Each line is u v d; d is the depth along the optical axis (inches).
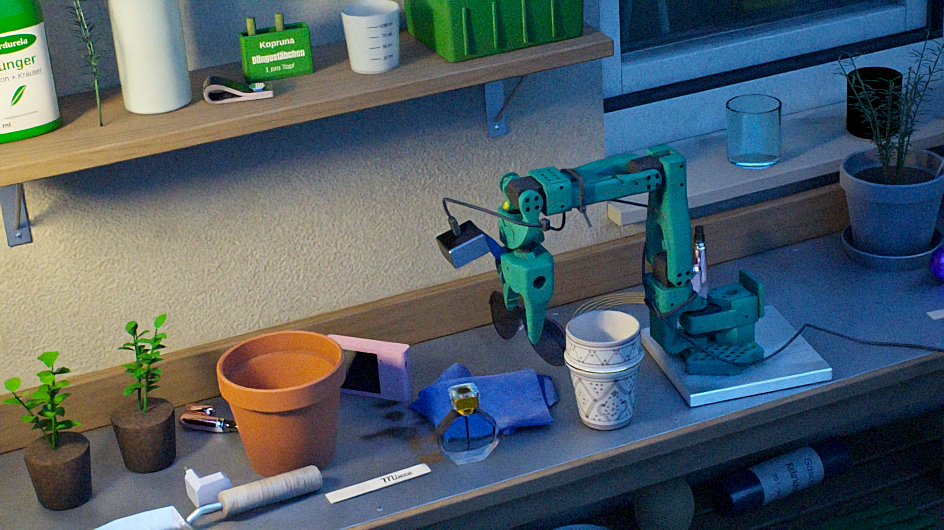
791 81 92.42
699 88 90.33
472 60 71.93
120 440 72.01
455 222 71.40
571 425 73.69
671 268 73.30
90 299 75.29
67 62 71.13
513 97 77.47
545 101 80.83
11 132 66.68
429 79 70.46
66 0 70.20
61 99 71.03
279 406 68.97
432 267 81.61
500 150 80.81
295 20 74.44
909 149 86.27
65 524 69.51
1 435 74.44
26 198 72.51
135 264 75.54
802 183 88.62
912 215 83.13
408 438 73.57
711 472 93.20
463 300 81.36
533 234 70.46
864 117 83.71
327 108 69.10
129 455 72.14
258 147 75.88
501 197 81.75
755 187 86.01
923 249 84.71
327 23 75.08
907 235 83.75
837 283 83.79
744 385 74.53
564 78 80.79
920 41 95.02
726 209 87.28
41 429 69.63
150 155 74.01
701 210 86.68
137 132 67.02
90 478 70.85
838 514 87.99
